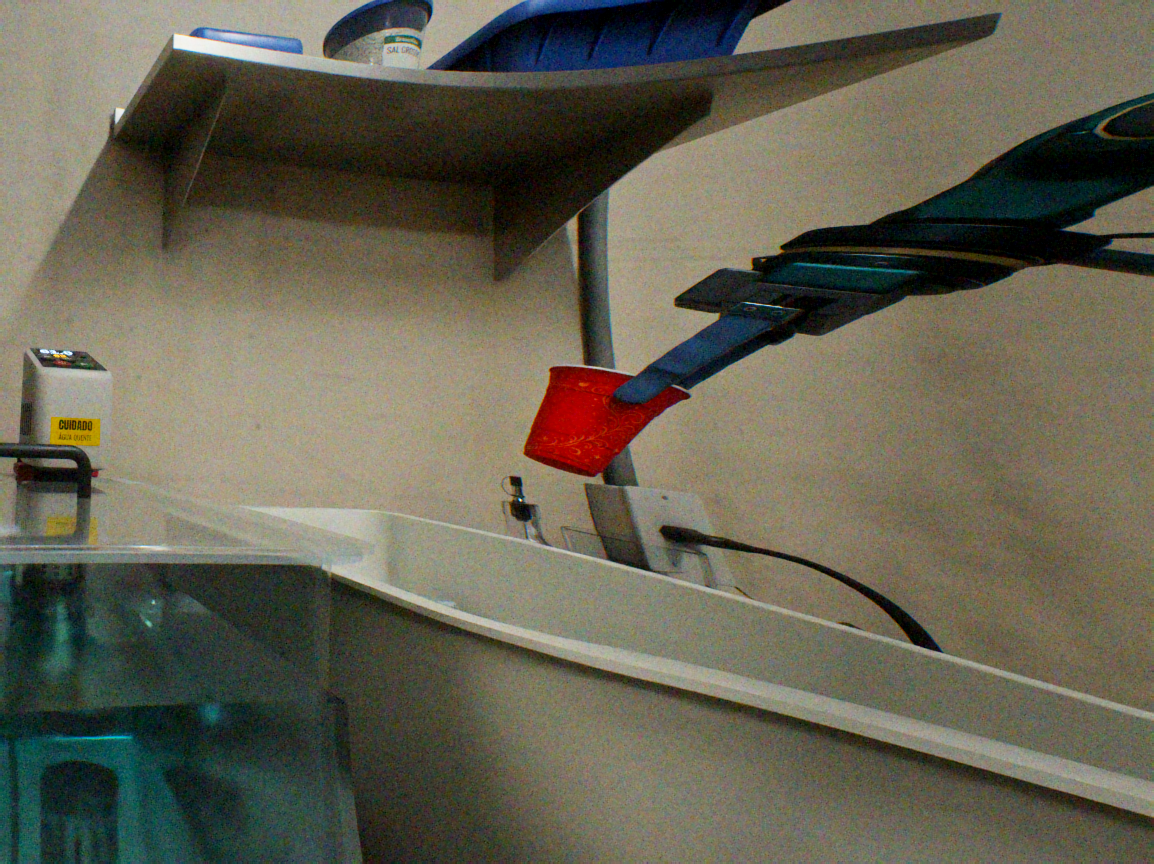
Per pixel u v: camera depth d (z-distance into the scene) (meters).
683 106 0.917
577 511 1.051
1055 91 1.229
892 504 1.125
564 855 0.307
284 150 0.969
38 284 0.902
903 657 0.470
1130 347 1.191
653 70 0.855
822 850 0.312
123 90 0.972
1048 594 1.127
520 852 0.315
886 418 1.145
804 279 0.672
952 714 0.465
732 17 0.922
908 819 0.318
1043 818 0.325
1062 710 0.450
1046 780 0.310
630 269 1.129
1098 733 0.447
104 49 0.973
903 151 1.203
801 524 1.103
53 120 0.939
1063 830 0.326
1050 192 0.666
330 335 1.001
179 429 0.924
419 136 0.924
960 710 0.464
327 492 0.965
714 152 1.172
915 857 0.317
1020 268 0.668
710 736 0.310
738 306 0.673
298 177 1.024
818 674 0.487
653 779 0.304
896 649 0.471
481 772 0.320
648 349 1.114
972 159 1.210
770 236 1.167
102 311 0.919
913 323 1.171
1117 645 1.125
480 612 0.627
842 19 1.213
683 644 0.521
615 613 0.545
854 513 1.116
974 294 1.185
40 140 0.931
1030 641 1.113
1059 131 0.659
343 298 1.015
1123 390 1.182
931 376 1.161
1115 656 1.122
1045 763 0.320
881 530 1.116
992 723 0.460
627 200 1.143
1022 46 1.231
